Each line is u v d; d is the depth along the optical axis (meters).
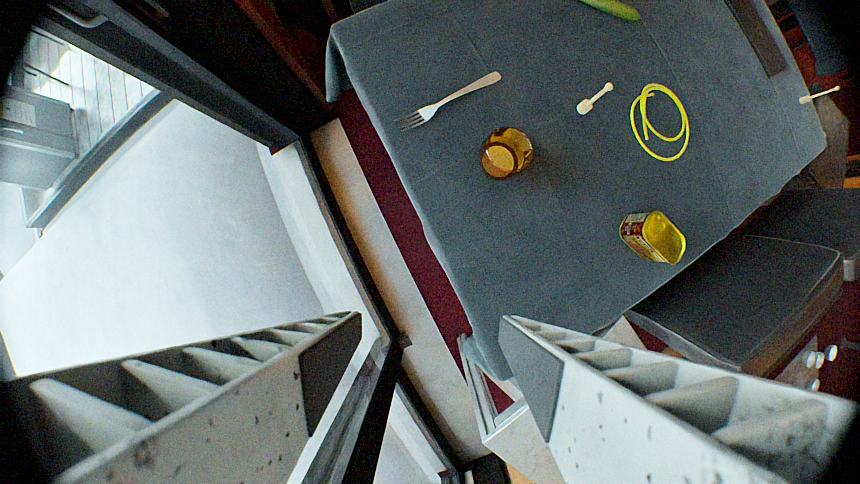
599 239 0.501
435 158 0.495
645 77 0.494
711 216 0.503
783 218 0.571
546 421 0.052
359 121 1.235
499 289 0.501
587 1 0.471
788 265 0.406
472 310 0.502
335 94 0.665
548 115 0.495
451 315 1.258
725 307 0.444
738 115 0.498
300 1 1.213
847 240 0.369
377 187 1.243
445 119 0.494
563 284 0.502
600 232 0.501
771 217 0.615
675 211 0.502
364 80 0.491
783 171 0.503
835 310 0.933
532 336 0.071
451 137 0.495
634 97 0.495
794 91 0.498
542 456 0.548
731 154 0.500
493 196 0.498
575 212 0.500
